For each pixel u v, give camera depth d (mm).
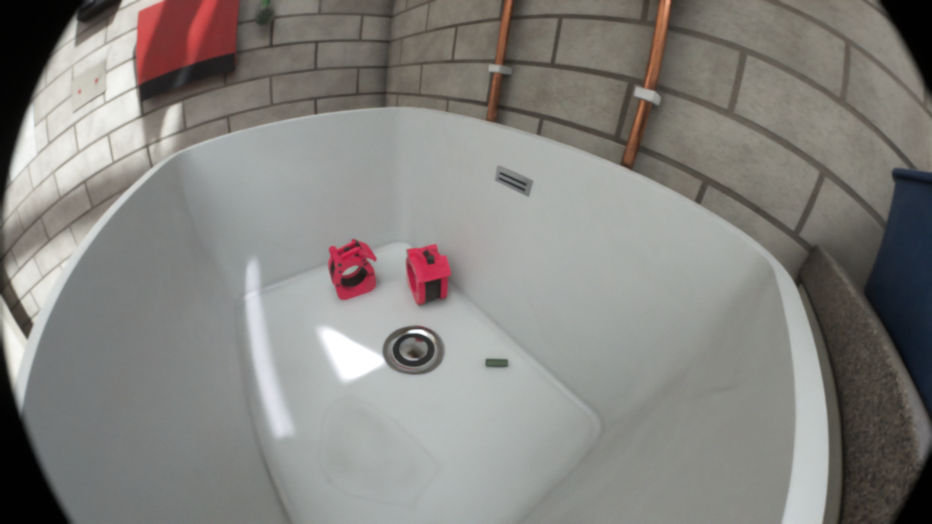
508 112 370
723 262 172
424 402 318
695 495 57
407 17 446
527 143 289
